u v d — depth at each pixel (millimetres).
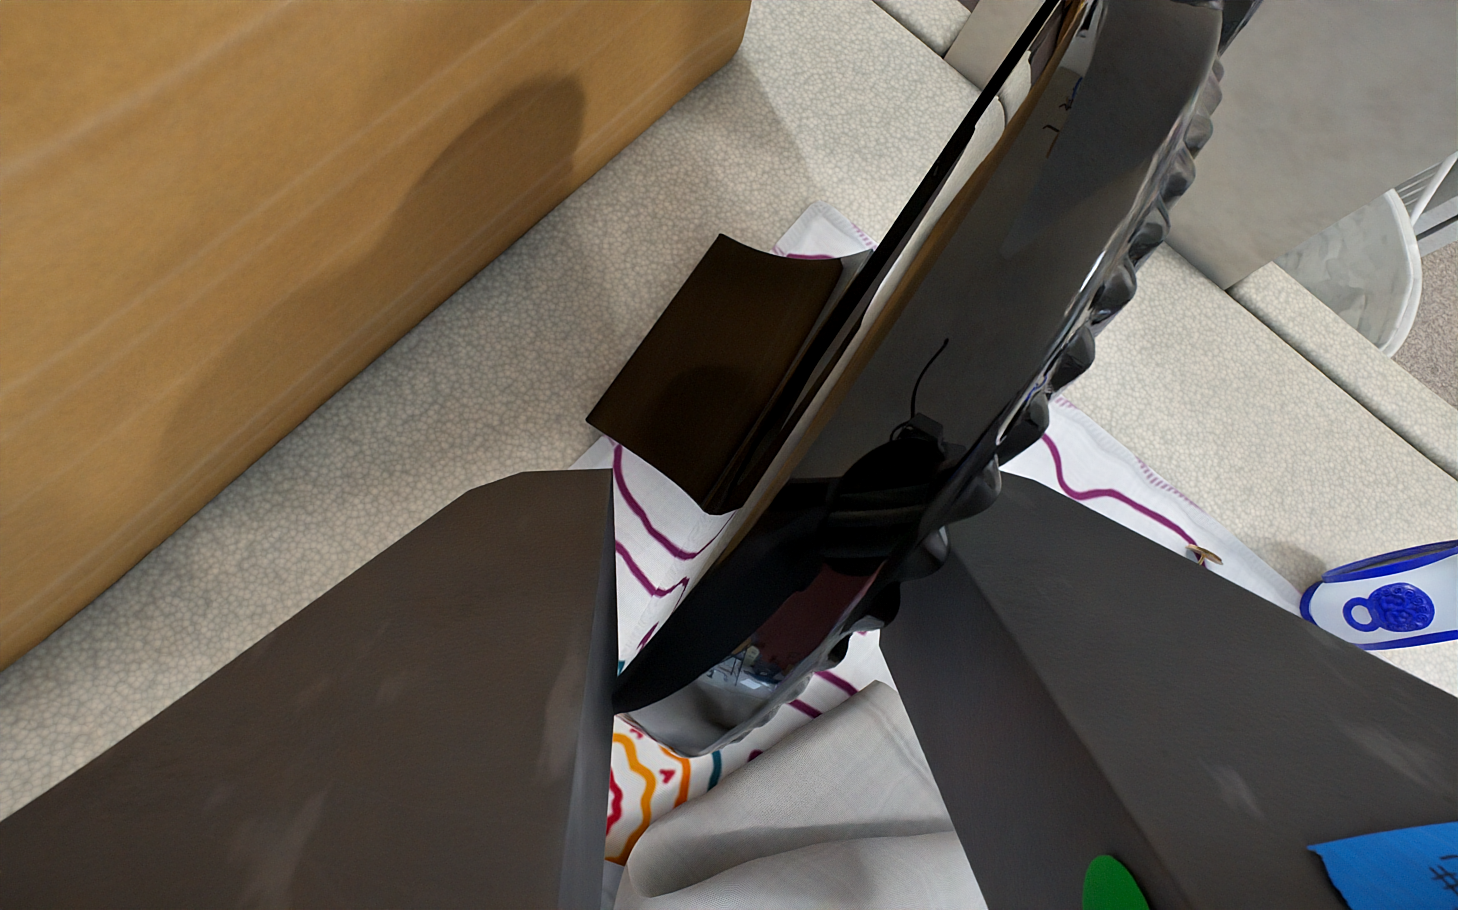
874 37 264
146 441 158
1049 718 64
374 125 145
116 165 110
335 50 125
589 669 67
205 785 54
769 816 192
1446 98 197
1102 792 56
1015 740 70
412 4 131
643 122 231
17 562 155
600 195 232
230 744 57
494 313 218
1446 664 249
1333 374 269
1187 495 246
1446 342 1502
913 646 98
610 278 227
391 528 201
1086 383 248
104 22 97
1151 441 248
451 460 207
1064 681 65
